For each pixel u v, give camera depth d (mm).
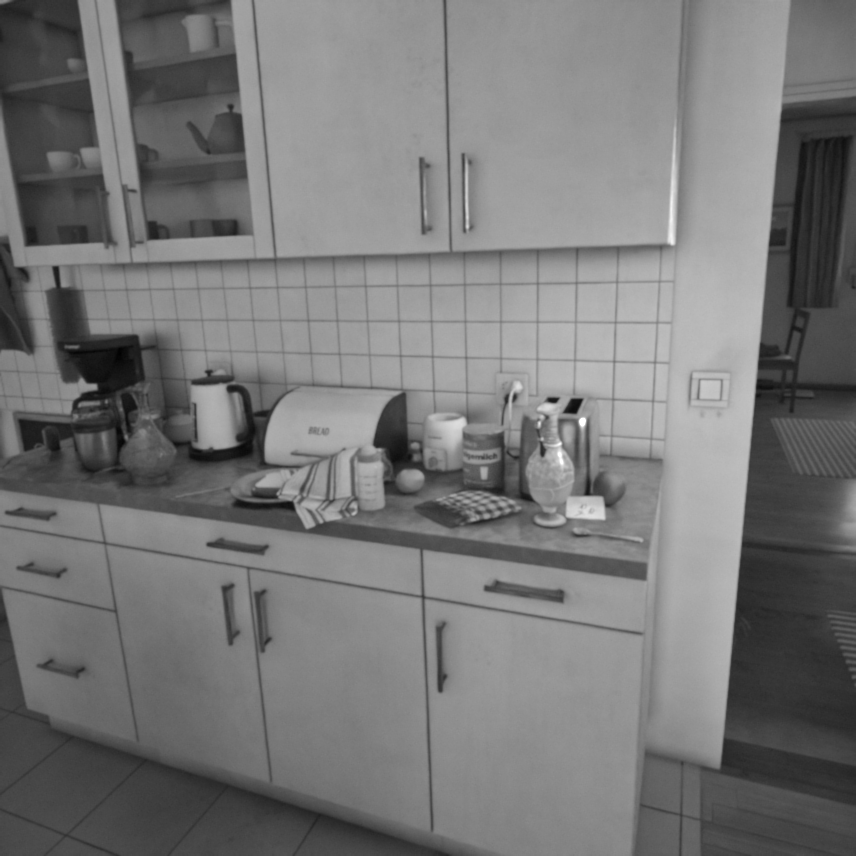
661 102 1218
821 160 5869
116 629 1796
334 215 1512
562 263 1685
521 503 1452
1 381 2567
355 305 1929
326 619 1516
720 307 1584
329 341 1990
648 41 1202
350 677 1532
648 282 1621
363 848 1666
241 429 1874
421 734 1496
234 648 1648
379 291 1890
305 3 1417
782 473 4229
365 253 1507
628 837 1362
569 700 1335
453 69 1338
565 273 1689
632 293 1641
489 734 1427
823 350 6428
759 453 4642
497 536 1290
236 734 1723
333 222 1517
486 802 1476
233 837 1711
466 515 1352
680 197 1558
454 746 1470
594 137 1274
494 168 1356
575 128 1282
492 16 1287
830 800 1760
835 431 5084
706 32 1459
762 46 1429
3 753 2034
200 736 1777
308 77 1454
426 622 1416
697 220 1556
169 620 1710
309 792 1676
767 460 4489
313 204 1525
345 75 1423
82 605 1826
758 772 1860
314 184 1511
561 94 1276
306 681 1586
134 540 1685
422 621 1421
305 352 2030
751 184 1499
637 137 1246
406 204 1443
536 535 1288
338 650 1526
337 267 1920
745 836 1662
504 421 1847
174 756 1941
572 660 1310
